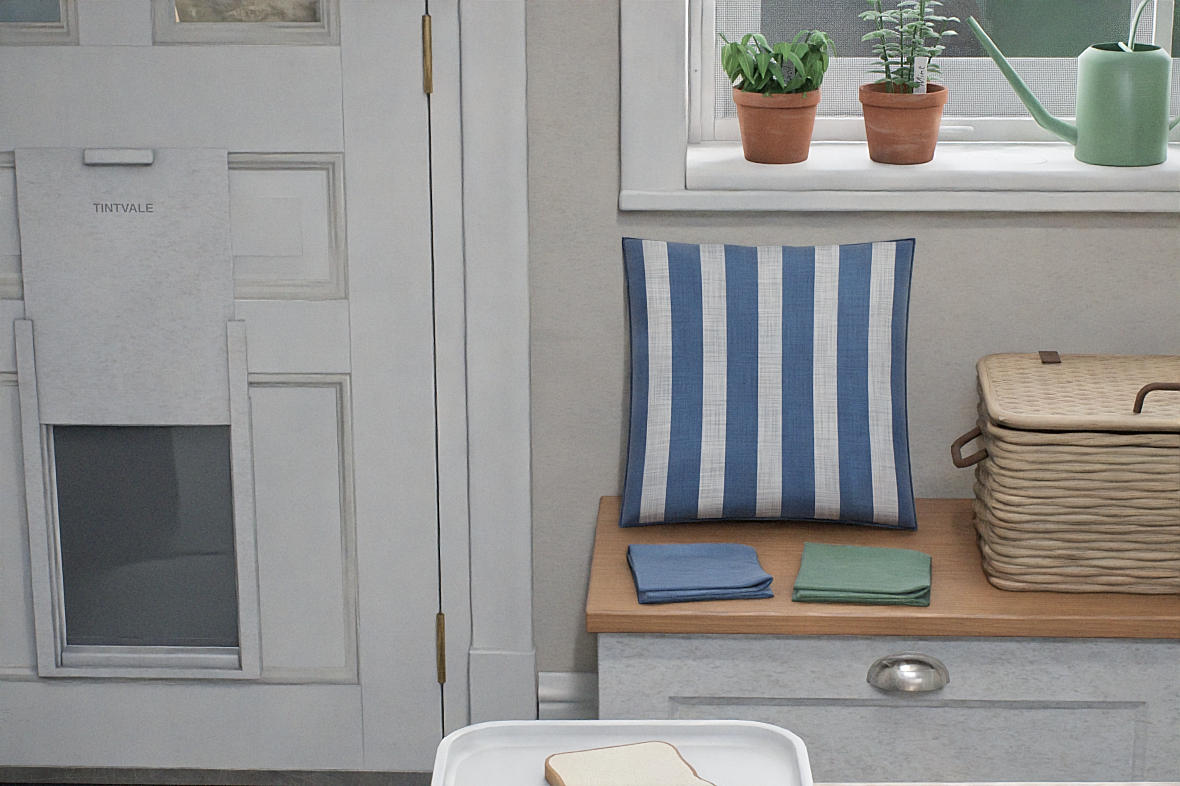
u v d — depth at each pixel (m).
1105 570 2.981
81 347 3.359
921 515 3.276
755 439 3.176
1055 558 2.982
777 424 3.173
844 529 3.223
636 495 3.203
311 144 3.281
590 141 3.263
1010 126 3.404
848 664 2.972
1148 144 3.235
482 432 3.364
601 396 3.355
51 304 3.345
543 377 3.352
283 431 3.401
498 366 3.336
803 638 2.966
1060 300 3.294
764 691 2.986
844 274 3.206
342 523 3.429
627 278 3.283
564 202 3.287
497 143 3.254
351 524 3.421
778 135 3.253
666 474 3.183
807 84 3.261
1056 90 3.395
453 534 3.417
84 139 3.292
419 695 3.484
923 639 2.960
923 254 3.285
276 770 3.517
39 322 3.352
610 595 2.991
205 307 3.337
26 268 3.333
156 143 3.290
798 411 3.173
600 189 3.280
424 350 3.350
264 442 3.406
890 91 3.293
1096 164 3.254
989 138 3.410
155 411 3.379
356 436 3.386
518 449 3.355
